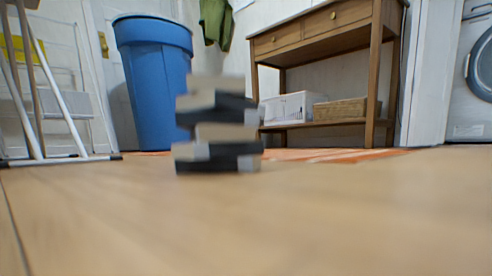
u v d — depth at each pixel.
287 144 2.299
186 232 0.182
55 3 2.010
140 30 1.867
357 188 0.320
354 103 1.465
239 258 0.138
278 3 2.053
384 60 1.630
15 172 0.704
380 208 0.227
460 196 0.262
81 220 0.220
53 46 2.041
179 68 2.060
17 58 1.698
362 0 1.291
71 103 1.883
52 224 0.212
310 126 1.817
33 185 0.442
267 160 0.826
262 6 2.162
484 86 1.466
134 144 2.686
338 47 1.672
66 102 1.862
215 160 0.517
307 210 0.228
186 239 0.168
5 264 0.141
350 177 0.411
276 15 2.090
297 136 2.217
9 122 1.932
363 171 0.479
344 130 1.916
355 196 0.276
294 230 0.178
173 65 2.019
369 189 0.311
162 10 2.677
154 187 0.378
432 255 0.135
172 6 2.717
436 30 1.152
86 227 0.201
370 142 1.419
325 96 1.838
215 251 0.148
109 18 2.358
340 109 1.531
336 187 0.331
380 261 0.130
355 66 1.759
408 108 1.154
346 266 0.126
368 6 1.279
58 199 0.314
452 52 1.323
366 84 1.736
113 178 0.499
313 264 0.129
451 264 0.125
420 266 0.124
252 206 0.248
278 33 1.667
